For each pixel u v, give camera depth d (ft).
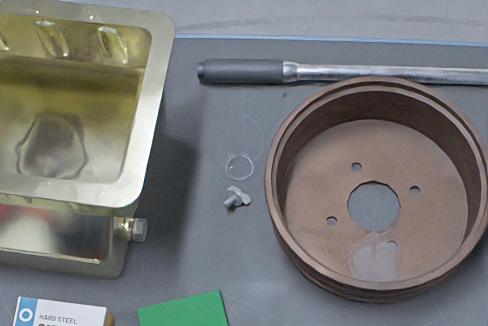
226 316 3.200
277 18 6.639
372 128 3.354
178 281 3.227
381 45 3.459
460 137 3.150
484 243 3.276
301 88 3.410
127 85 3.390
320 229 3.259
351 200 3.307
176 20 6.626
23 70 3.402
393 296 3.064
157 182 3.314
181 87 3.405
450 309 3.217
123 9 2.821
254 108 3.388
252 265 3.245
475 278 3.245
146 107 2.741
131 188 2.679
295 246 2.974
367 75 3.358
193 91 3.402
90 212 2.900
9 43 3.008
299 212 3.273
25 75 3.397
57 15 2.814
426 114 3.213
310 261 2.963
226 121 3.374
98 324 3.035
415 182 3.306
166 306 3.124
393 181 3.306
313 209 3.276
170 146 3.348
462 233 3.263
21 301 3.050
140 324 3.109
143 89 2.755
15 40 2.984
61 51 2.996
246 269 3.241
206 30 6.608
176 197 3.301
